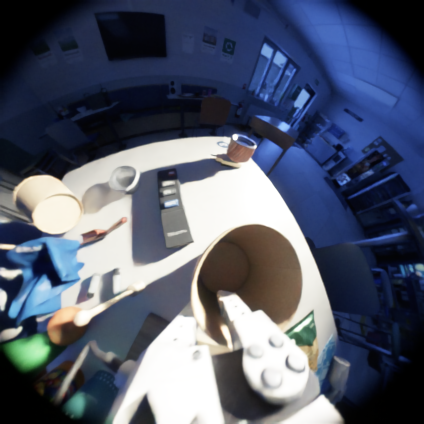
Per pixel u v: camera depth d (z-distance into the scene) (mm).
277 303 73
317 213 1377
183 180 230
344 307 164
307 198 1494
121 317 88
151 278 132
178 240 148
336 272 228
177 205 172
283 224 223
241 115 2149
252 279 136
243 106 1899
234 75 1162
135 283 112
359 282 143
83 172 191
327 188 2045
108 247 135
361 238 1491
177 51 619
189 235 154
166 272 141
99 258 121
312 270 176
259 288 110
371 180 1414
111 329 72
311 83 1197
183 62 800
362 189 1596
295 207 1300
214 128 1728
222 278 144
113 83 669
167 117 1424
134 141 1425
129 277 123
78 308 62
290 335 86
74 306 60
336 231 1302
